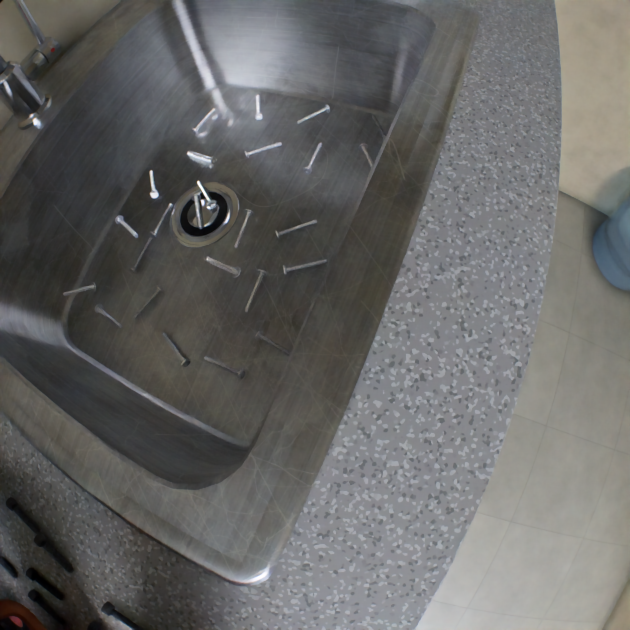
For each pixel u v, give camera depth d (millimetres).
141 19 350
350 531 188
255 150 457
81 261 438
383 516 189
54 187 355
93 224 436
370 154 451
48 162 333
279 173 454
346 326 217
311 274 414
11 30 259
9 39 265
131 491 200
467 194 237
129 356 407
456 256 225
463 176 241
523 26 292
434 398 204
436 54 276
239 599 180
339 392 206
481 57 276
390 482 194
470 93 263
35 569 187
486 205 233
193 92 505
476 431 197
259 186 452
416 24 317
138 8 364
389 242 227
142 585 184
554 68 270
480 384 204
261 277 409
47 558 190
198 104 508
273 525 189
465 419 199
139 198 468
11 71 245
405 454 197
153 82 426
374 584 177
